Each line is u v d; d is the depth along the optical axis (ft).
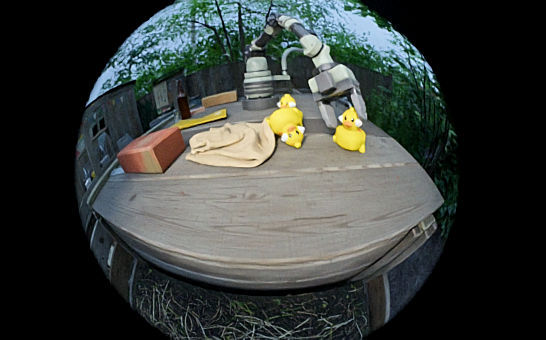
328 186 0.657
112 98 4.641
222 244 0.465
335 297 0.887
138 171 0.886
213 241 0.475
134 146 0.841
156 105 8.999
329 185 0.661
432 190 0.457
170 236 0.479
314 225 0.502
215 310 0.796
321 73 0.702
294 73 8.214
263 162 0.860
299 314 0.755
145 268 1.090
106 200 0.637
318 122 1.374
